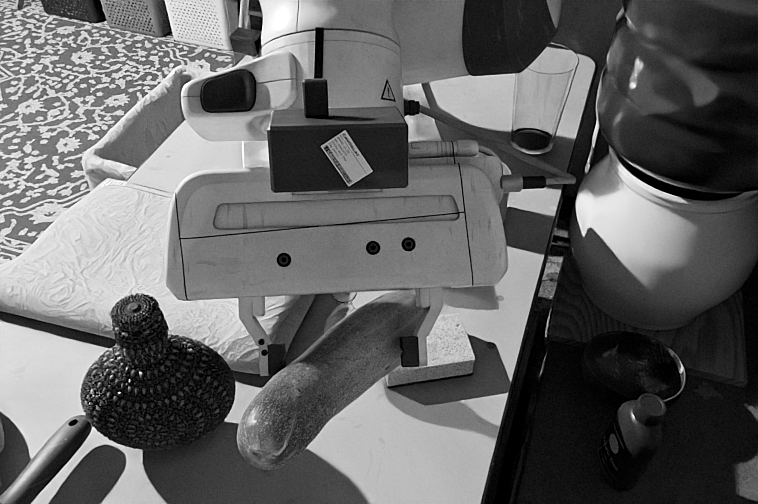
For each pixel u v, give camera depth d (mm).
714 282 1007
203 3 2988
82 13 2966
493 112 1248
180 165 1130
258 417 384
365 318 463
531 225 1046
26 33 2916
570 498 948
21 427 803
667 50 1763
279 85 426
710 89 1269
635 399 973
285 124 353
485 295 949
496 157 467
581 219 1072
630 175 984
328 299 939
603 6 1874
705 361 1089
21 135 2444
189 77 1580
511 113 1247
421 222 445
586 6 1887
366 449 788
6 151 2382
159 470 768
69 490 753
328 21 426
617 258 1025
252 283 434
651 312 1067
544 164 476
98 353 873
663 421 1032
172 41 2904
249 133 470
